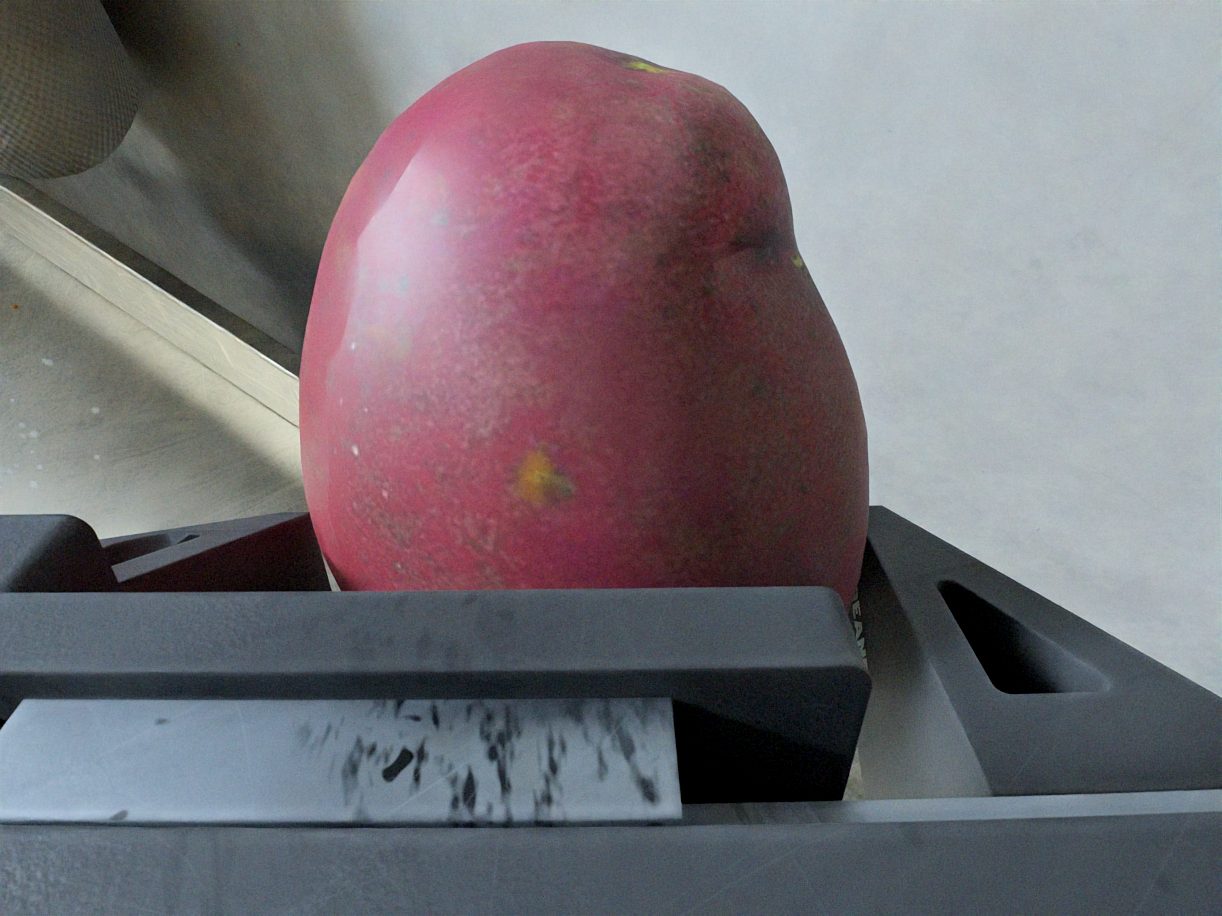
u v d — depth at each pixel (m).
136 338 0.436
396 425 0.074
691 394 0.069
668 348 0.069
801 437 0.075
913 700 0.084
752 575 0.074
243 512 0.388
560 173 0.068
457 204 0.070
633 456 0.069
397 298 0.072
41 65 0.286
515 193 0.068
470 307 0.069
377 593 0.052
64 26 0.293
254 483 0.396
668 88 0.072
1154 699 0.074
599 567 0.072
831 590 0.052
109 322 0.441
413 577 0.078
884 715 0.093
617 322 0.068
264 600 0.051
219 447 0.405
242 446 0.406
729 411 0.071
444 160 0.071
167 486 0.392
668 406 0.069
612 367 0.068
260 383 0.394
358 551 0.082
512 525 0.071
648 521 0.070
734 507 0.072
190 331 0.397
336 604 0.051
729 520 0.072
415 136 0.074
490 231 0.068
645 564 0.071
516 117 0.070
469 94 0.073
